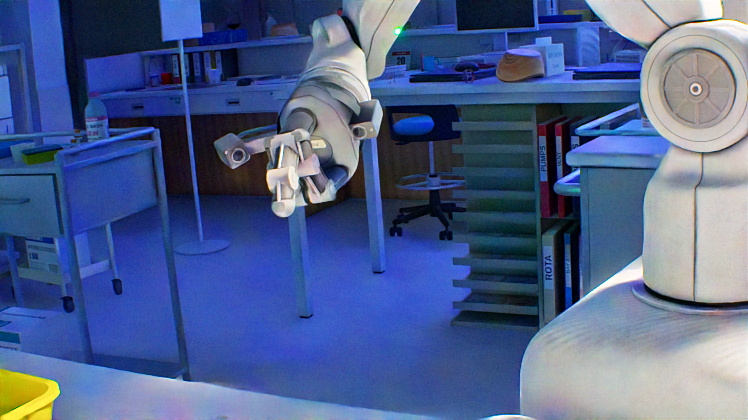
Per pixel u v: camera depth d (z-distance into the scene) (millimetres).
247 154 711
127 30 11296
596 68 3147
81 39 9606
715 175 594
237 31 6293
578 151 1499
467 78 3175
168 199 6520
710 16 595
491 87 3113
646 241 639
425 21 7720
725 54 565
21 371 715
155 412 625
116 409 633
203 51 6276
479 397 2808
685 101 586
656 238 622
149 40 11685
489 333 3361
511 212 3463
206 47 6209
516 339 3277
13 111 4579
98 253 5044
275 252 4784
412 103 3290
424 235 4909
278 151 612
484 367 3044
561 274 3251
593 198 1494
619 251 1491
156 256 4882
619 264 1496
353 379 3029
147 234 5435
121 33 11200
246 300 3987
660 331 583
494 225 3548
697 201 588
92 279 4503
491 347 3220
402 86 3262
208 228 5473
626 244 1482
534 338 621
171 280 2584
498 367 3033
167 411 626
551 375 599
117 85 6296
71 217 2181
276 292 4075
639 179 1447
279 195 593
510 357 3112
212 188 6472
